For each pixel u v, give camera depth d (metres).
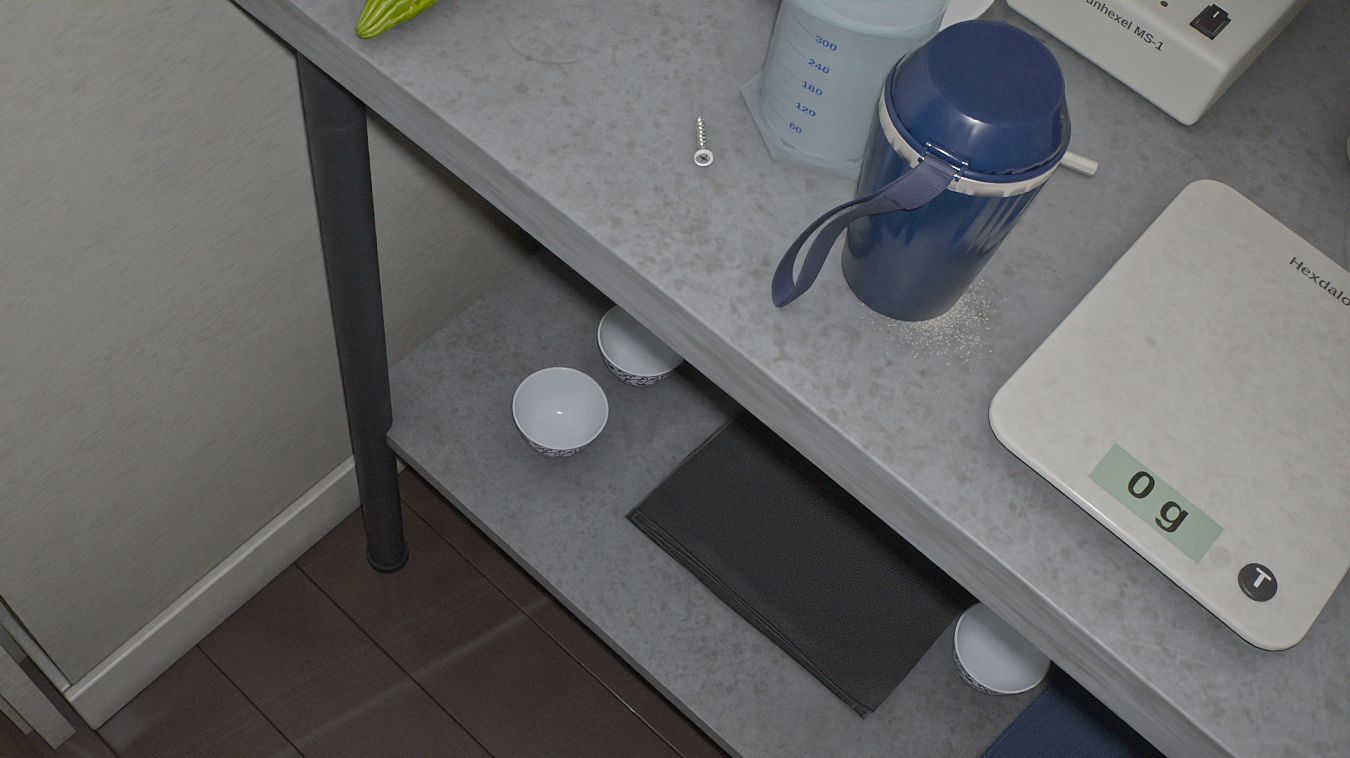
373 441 1.221
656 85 0.686
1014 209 0.543
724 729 1.110
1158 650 0.556
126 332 0.987
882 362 0.615
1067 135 0.529
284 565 1.465
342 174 0.891
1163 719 0.556
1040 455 0.576
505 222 1.344
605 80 0.686
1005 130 0.508
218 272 1.027
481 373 1.256
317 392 1.285
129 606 1.281
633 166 0.659
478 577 1.486
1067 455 0.577
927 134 0.519
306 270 1.122
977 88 0.515
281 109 0.949
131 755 1.367
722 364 0.630
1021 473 0.592
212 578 1.357
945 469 0.590
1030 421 0.584
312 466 1.386
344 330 1.064
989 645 1.150
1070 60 0.718
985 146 0.512
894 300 0.611
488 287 1.418
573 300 1.302
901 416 0.602
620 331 1.259
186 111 0.873
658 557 1.180
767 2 0.721
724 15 0.714
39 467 1.016
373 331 1.069
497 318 1.286
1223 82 0.670
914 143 0.525
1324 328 0.621
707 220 0.646
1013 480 0.590
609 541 1.184
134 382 1.039
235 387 1.162
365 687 1.419
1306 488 0.577
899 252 0.580
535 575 1.177
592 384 1.198
